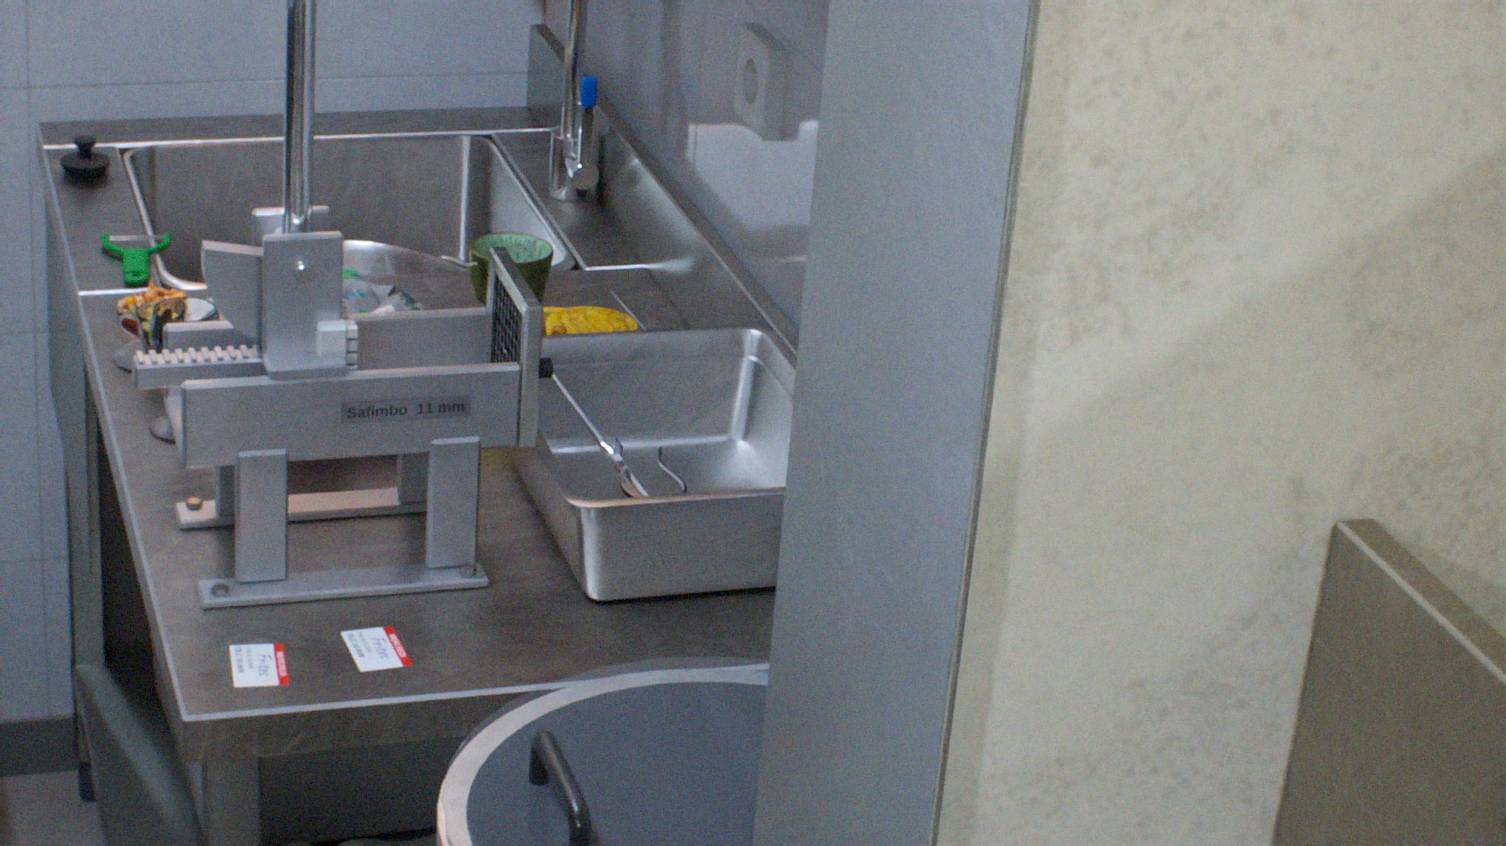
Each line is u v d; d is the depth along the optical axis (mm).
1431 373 696
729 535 2155
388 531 2238
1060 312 653
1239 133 648
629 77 2916
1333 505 704
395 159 3120
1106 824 725
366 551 2203
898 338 691
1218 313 668
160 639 2067
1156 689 711
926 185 667
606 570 2137
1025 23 606
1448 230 679
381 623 2099
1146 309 661
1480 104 666
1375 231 672
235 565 2121
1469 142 670
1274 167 655
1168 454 681
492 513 2282
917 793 698
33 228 3153
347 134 3108
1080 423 669
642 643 2105
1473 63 661
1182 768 725
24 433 3254
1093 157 638
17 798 3387
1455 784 656
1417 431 703
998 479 668
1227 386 678
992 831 714
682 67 2734
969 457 652
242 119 3128
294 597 2115
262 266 2075
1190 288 662
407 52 3208
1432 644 663
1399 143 664
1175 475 684
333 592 2124
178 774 3105
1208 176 650
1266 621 713
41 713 3417
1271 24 638
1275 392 683
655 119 2834
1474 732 647
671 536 2138
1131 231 650
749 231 2564
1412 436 703
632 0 2888
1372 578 688
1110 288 655
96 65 3096
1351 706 701
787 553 784
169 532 2205
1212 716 721
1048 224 642
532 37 3200
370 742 2008
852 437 727
